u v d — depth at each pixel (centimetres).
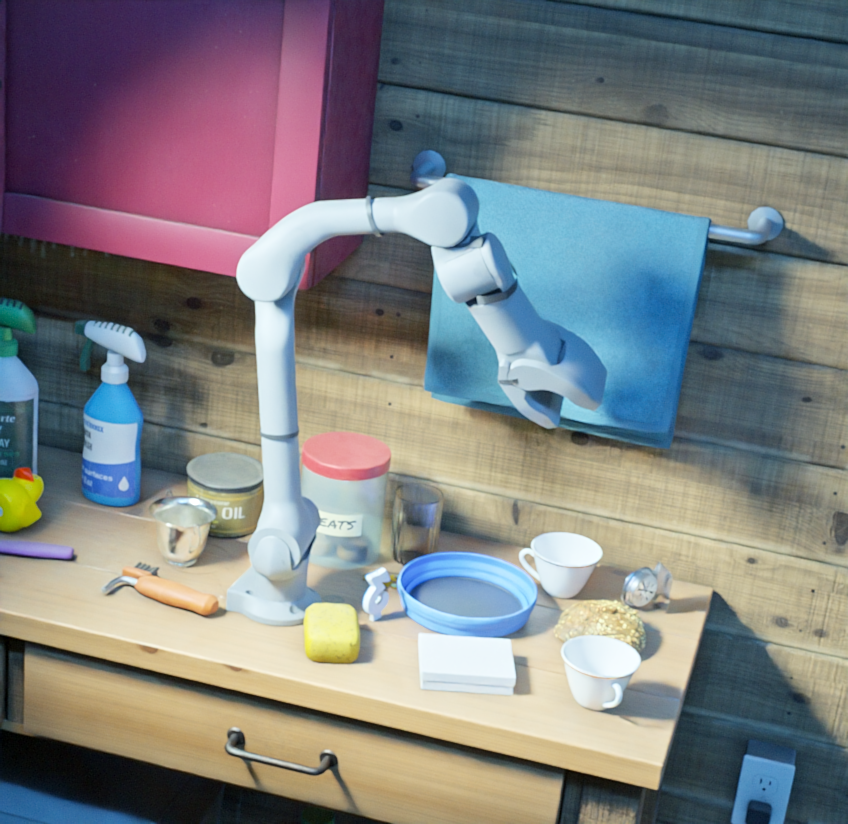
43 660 228.0
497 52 230.8
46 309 262.3
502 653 222.1
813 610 246.8
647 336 228.4
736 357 236.9
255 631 226.2
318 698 216.9
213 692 222.7
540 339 214.8
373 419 254.5
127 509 253.6
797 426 238.1
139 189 226.7
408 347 249.1
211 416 261.3
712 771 260.0
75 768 262.1
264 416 221.1
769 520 243.9
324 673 218.7
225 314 254.8
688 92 226.2
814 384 235.4
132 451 251.1
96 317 260.6
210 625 226.5
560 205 226.5
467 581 243.0
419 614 230.3
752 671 252.6
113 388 248.2
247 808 284.9
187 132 222.2
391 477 257.1
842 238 227.5
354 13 220.3
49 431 269.7
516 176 236.1
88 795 256.5
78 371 264.7
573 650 218.9
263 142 219.9
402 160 239.6
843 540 242.0
